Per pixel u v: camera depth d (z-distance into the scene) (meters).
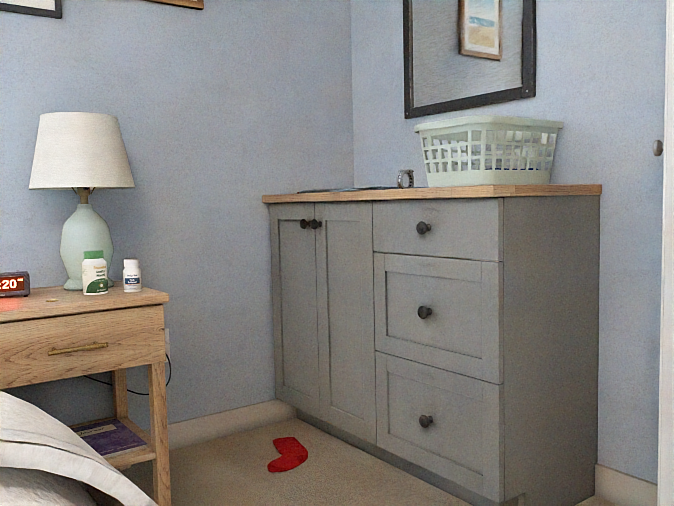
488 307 1.482
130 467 1.992
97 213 1.791
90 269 1.637
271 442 2.178
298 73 2.364
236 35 2.206
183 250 2.132
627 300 1.637
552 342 1.586
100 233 1.755
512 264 1.477
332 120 2.466
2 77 1.786
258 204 2.292
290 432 2.268
